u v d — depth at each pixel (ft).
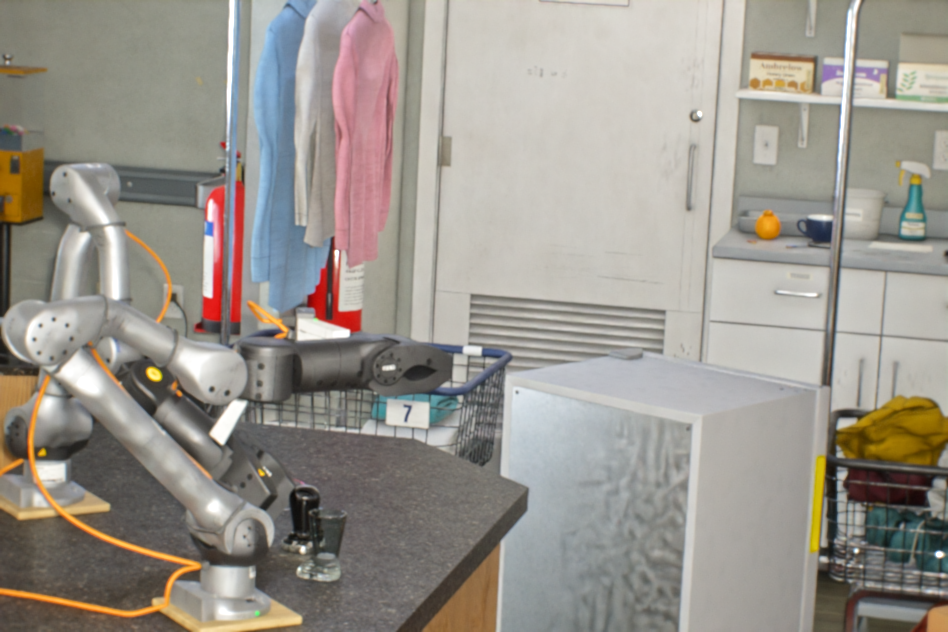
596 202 23.533
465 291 23.971
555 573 15.788
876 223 22.366
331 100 18.858
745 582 15.563
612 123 23.378
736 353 21.601
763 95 22.084
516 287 23.846
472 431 18.774
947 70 21.858
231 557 9.365
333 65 18.854
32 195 26.451
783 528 15.821
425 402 18.189
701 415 14.906
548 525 15.787
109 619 9.473
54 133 26.978
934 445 17.548
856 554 18.014
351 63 18.082
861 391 21.399
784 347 21.495
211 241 20.787
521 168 23.650
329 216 19.092
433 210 23.870
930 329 21.177
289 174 18.747
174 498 11.400
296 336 9.542
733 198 23.216
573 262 23.677
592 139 23.447
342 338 9.664
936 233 22.739
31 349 8.835
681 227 23.381
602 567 15.528
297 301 19.258
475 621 11.535
